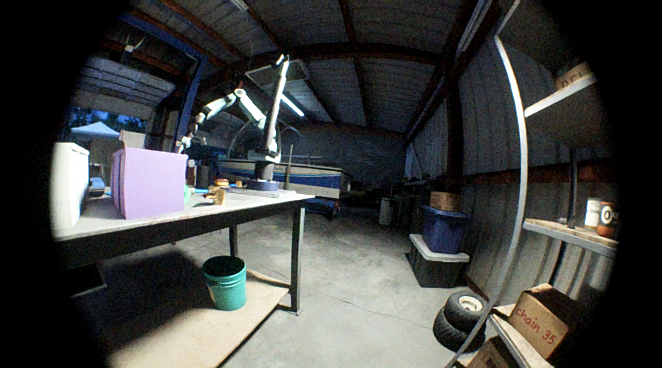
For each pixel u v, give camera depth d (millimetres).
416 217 2691
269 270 1473
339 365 575
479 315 564
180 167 241
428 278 1345
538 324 146
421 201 2518
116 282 399
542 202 568
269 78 2682
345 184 4307
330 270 1671
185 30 1375
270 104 650
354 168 7783
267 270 1465
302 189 3830
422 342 702
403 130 6833
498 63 806
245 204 442
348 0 1351
